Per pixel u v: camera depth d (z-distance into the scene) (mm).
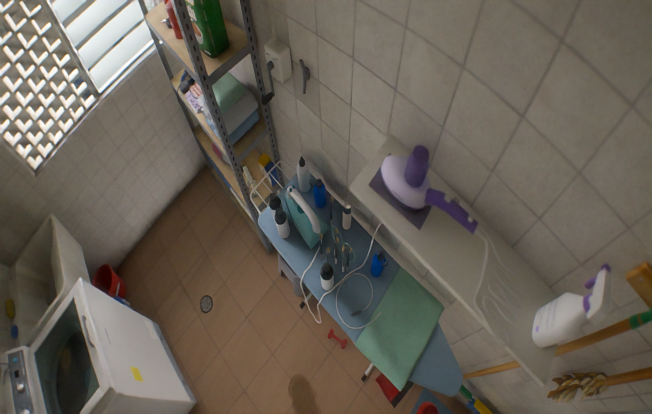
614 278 417
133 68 1492
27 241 1220
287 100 1193
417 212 694
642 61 237
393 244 1170
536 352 531
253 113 1398
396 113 746
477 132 571
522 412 1037
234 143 1378
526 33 374
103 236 1810
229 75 1327
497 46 431
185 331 1876
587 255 461
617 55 265
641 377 382
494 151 558
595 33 279
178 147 2142
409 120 722
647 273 333
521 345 543
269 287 2036
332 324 1922
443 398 1673
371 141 904
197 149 2334
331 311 1107
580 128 370
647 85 244
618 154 325
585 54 307
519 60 410
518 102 454
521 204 564
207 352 1818
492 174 595
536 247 581
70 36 1099
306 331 1902
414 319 1078
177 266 2093
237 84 1294
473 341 1070
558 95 379
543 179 485
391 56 647
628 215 346
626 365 458
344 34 723
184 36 821
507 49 418
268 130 1447
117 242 1961
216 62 1017
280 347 1853
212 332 1883
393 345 1037
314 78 949
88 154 1455
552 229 518
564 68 348
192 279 2050
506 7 379
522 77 422
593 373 538
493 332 558
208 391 1701
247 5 959
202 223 2259
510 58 423
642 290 353
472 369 1220
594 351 541
